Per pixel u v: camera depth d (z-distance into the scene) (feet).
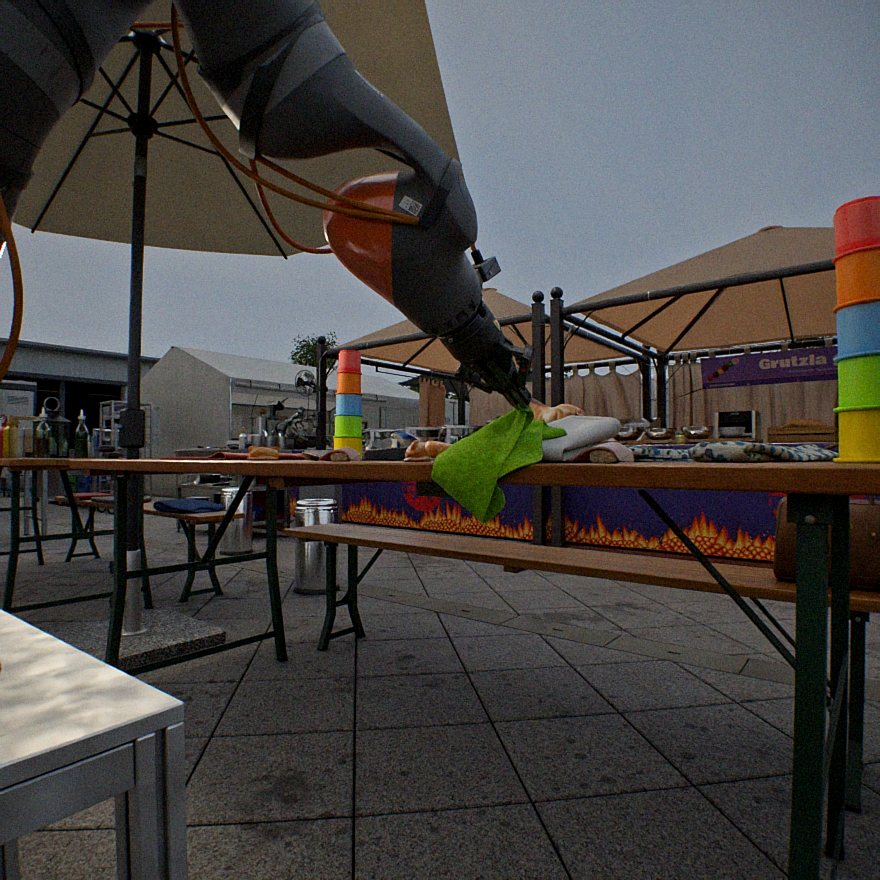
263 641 7.800
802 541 1.944
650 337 21.152
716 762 4.601
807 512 1.918
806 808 1.905
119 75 8.106
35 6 1.362
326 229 2.045
